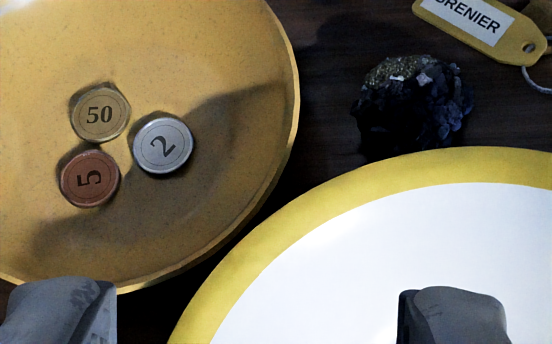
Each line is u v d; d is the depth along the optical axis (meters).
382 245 0.428
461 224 0.425
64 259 0.465
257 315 0.420
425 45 0.495
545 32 0.485
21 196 0.490
